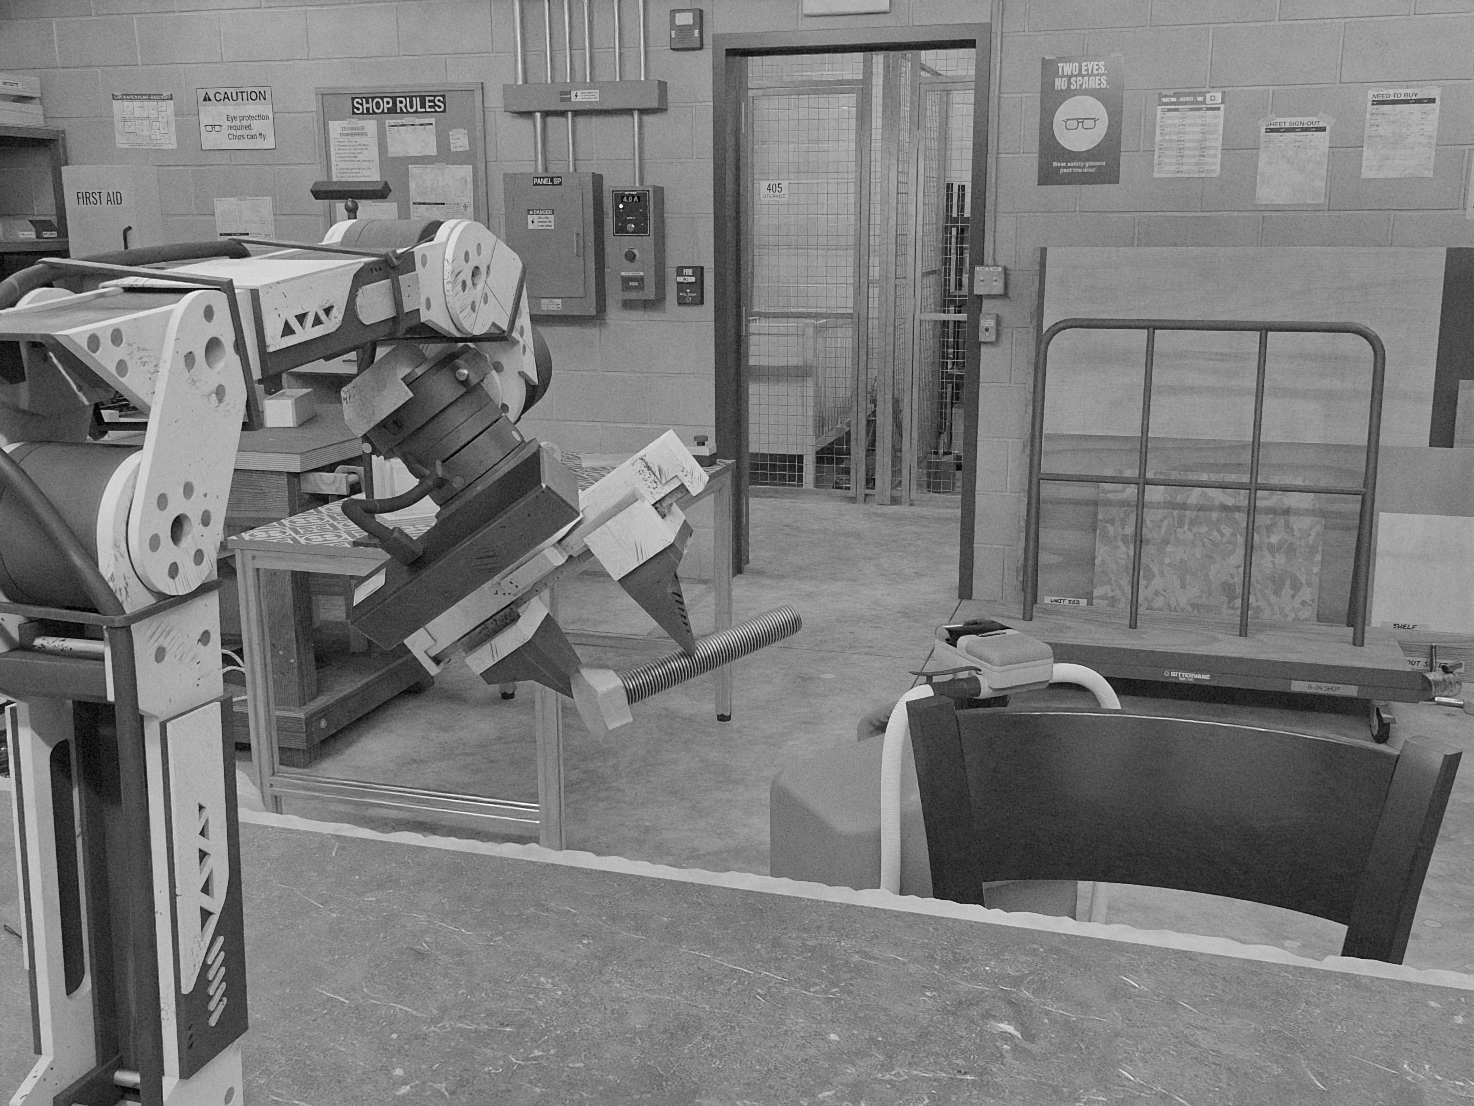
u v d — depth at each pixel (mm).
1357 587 4201
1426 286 4487
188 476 489
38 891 515
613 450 5733
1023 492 5099
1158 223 4959
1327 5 4670
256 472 3595
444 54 5588
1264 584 4629
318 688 3907
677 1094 830
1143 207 4962
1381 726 3904
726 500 3981
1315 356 4604
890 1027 897
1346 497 4544
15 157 6259
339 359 5525
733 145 5424
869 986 944
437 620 760
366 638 4253
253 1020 908
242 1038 889
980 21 4988
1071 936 1009
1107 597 4776
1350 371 4579
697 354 5549
